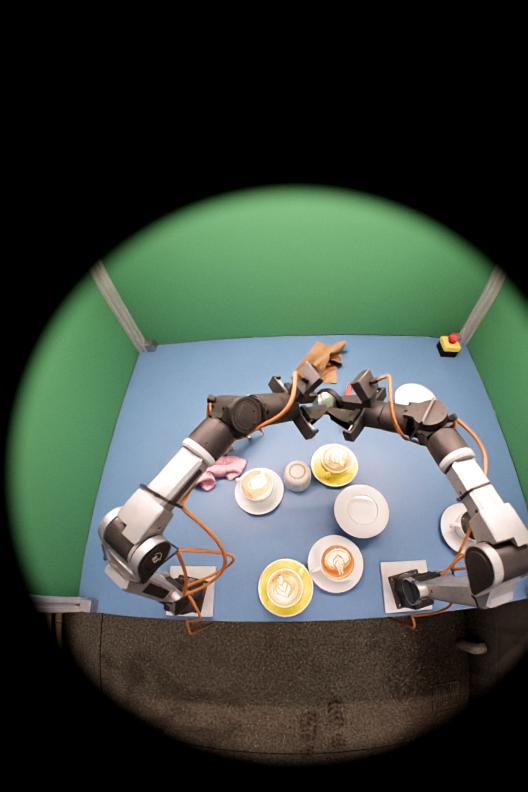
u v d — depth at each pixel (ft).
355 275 2.683
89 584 2.296
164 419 2.993
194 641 4.136
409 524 2.482
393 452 2.777
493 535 1.016
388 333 3.434
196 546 2.438
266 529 2.489
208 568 2.334
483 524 1.071
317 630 4.193
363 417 1.695
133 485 2.684
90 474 2.559
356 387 1.542
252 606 2.234
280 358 3.314
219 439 1.250
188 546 2.438
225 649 4.091
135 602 2.242
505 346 2.659
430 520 2.492
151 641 4.122
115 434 2.934
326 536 2.393
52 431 2.054
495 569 0.959
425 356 3.311
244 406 1.288
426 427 1.394
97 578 2.319
